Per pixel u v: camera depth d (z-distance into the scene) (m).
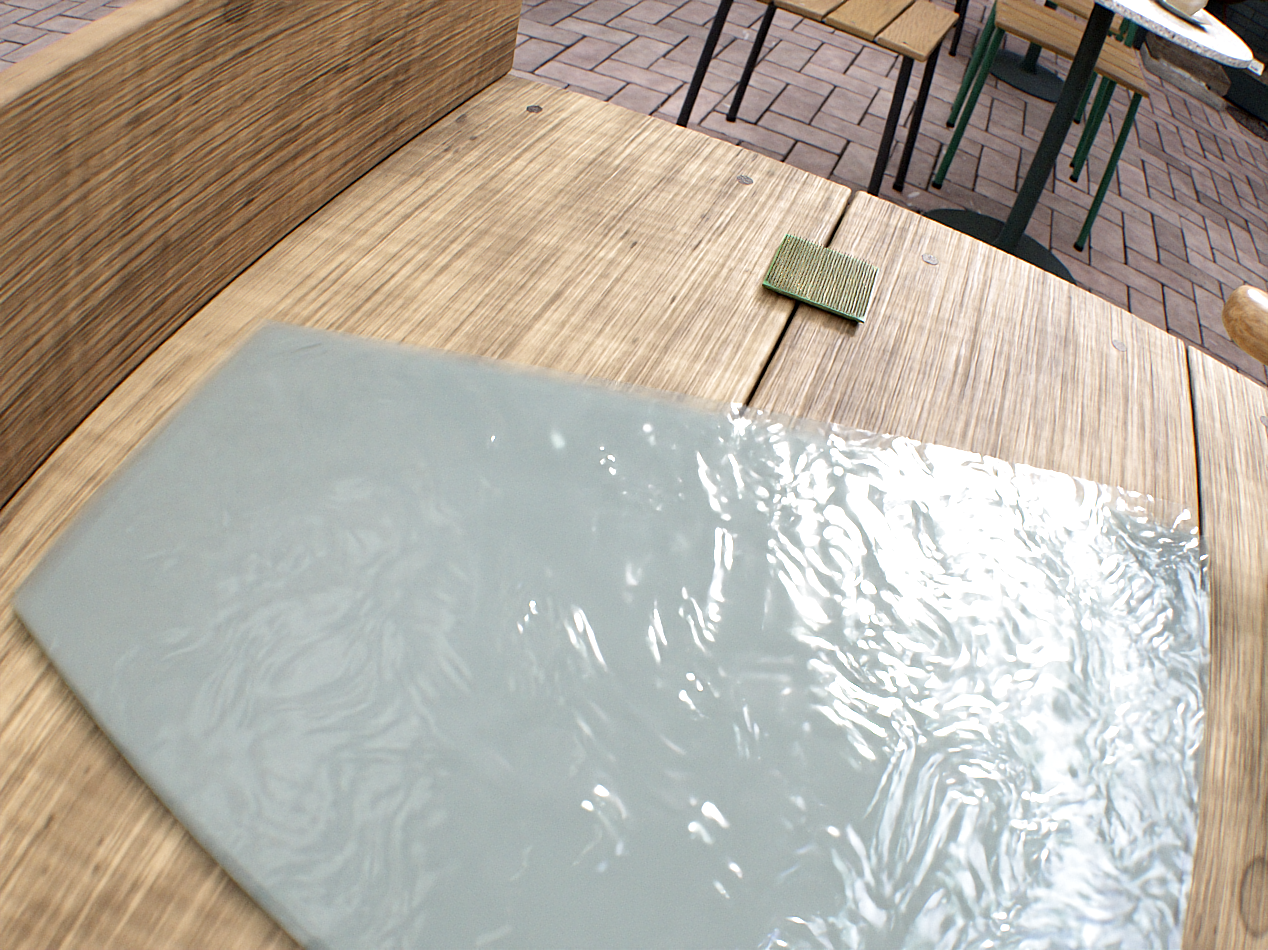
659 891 0.211
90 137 0.217
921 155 2.275
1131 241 2.254
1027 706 0.263
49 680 0.213
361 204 0.365
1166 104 3.271
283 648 0.233
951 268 0.412
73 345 0.250
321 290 0.328
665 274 0.367
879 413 0.337
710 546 0.281
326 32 0.301
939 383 0.355
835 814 0.232
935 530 0.301
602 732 0.236
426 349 0.317
